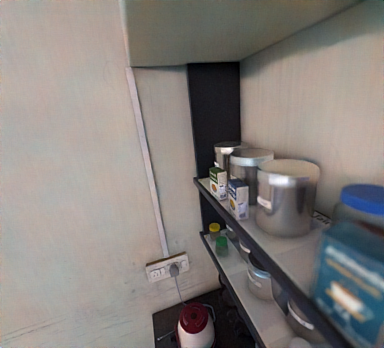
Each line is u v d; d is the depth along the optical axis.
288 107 0.593
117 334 1.090
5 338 0.881
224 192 0.666
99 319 1.017
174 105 0.799
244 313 0.609
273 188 0.430
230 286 0.703
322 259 0.274
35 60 0.617
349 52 0.404
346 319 0.260
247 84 0.774
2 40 0.579
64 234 0.820
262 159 0.562
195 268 1.124
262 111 0.717
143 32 0.403
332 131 0.473
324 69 0.462
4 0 0.555
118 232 0.897
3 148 0.661
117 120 0.748
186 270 1.067
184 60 0.677
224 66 0.767
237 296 0.664
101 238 0.879
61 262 0.854
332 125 0.470
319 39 0.459
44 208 0.762
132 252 0.954
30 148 0.686
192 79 0.744
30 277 0.830
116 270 0.957
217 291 1.205
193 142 0.851
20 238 0.769
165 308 1.147
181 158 0.882
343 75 0.424
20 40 0.592
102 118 0.729
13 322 0.869
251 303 0.637
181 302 1.175
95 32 0.643
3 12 0.562
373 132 0.391
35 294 0.861
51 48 0.620
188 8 0.323
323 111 0.486
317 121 0.507
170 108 0.797
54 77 0.646
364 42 0.376
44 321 0.918
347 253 0.238
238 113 0.851
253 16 0.379
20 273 0.812
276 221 0.453
